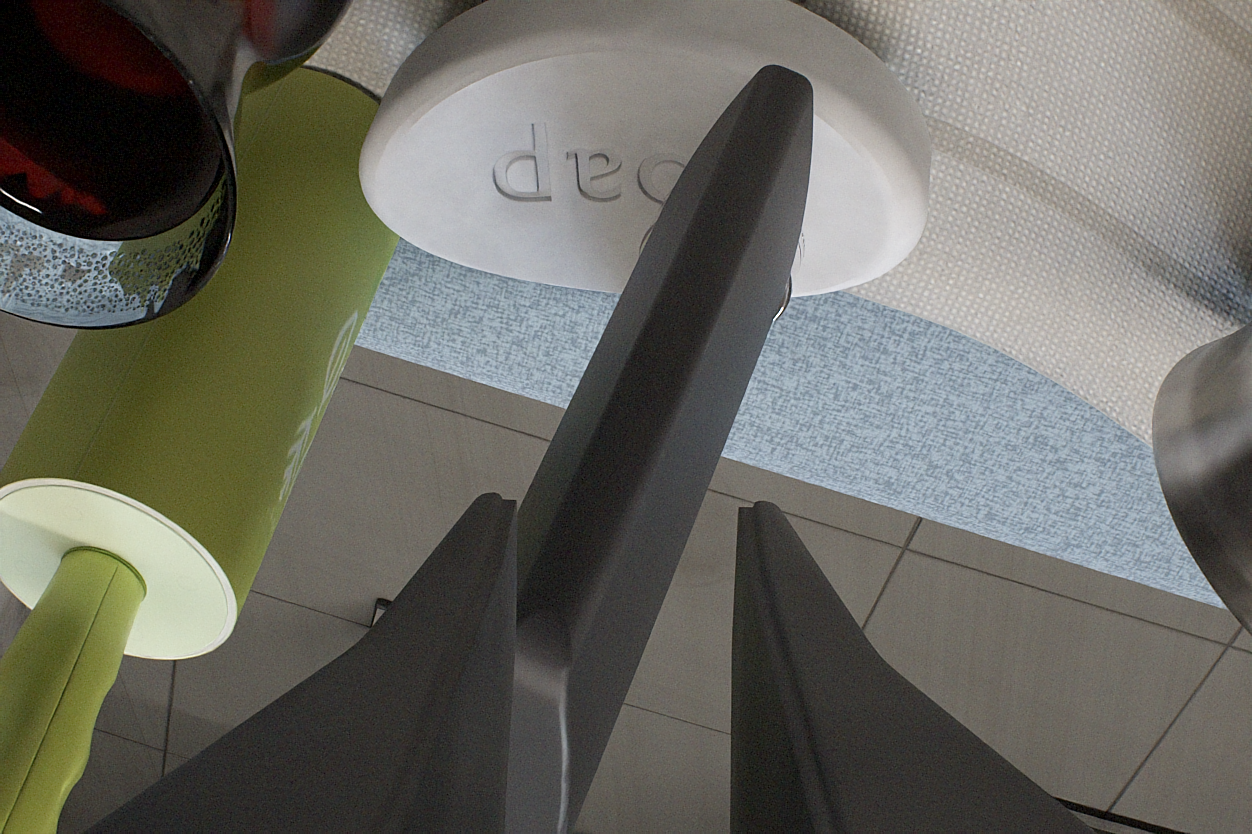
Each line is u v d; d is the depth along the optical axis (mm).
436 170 321
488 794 128
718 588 1726
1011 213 347
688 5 311
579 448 230
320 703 107
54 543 296
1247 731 1735
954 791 99
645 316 243
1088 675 1720
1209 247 344
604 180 323
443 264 380
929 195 348
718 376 252
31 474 286
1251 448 301
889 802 98
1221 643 1667
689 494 252
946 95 334
